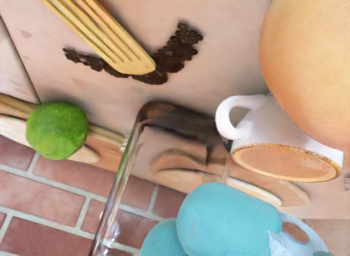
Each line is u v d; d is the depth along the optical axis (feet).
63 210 1.943
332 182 1.068
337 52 0.244
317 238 0.203
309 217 1.758
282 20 0.284
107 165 1.735
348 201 1.230
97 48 0.640
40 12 0.613
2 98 1.193
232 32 0.506
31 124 0.975
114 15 0.554
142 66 0.660
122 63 0.672
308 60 0.260
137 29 0.573
